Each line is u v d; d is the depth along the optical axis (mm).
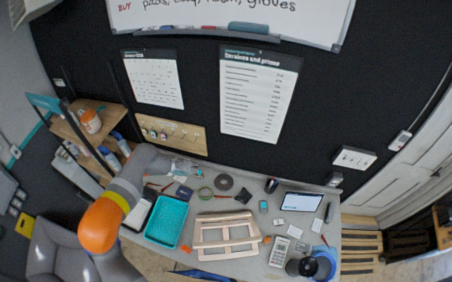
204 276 1217
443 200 835
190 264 727
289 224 911
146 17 480
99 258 336
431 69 349
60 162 1057
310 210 940
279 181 1069
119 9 453
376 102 537
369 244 1377
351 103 578
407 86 441
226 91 676
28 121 736
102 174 964
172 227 848
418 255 819
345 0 328
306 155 855
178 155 1124
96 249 313
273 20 435
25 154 728
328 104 612
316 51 481
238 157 1001
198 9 446
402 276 1127
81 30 533
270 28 455
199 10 448
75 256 831
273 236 862
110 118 803
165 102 794
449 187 698
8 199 466
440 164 780
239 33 429
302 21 415
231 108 735
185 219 891
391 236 1289
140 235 788
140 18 484
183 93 737
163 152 1144
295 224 911
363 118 607
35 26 467
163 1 432
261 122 756
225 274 710
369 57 433
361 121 620
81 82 819
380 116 573
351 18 367
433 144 701
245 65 575
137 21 493
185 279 649
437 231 716
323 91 579
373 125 614
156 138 1034
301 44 478
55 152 1092
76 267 765
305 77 559
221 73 619
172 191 999
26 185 725
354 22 373
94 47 610
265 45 511
